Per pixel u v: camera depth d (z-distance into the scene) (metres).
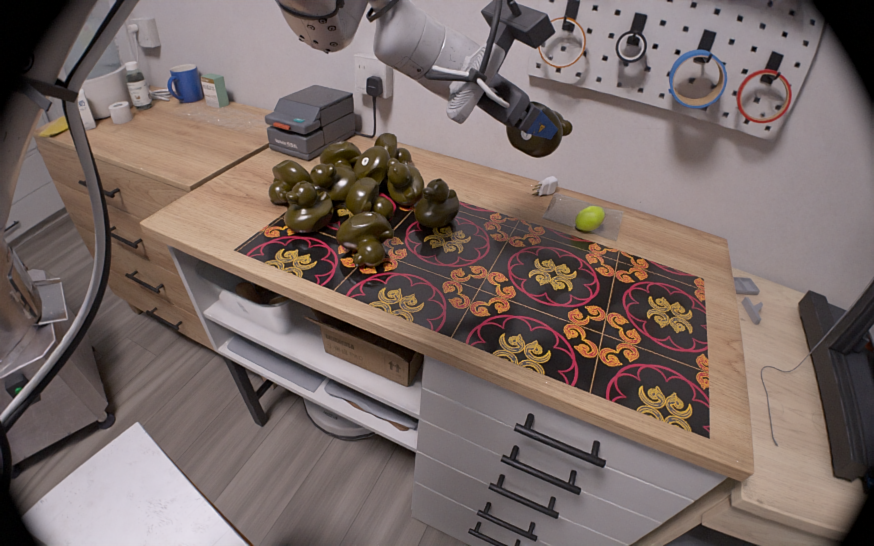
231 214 0.749
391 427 0.885
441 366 0.599
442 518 1.007
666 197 0.847
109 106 1.015
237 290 0.890
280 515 1.098
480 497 0.829
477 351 0.560
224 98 1.125
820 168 0.675
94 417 1.145
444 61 0.439
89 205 1.094
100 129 1.005
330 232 0.729
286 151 0.923
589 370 0.550
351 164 0.854
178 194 0.850
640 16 0.650
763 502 0.483
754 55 0.609
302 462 1.216
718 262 0.761
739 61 0.626
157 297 1.268
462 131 0.953
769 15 0.560
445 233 0.754
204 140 0.970
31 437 1.013
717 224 0.832
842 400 0.545
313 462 1.219
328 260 0.673
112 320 1.537
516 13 0.436
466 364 0.552
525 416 0.587
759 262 0.837
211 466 1.176
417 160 0.959
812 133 0.649
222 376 1.407
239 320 0.900
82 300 1.597
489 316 0.609
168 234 0.694
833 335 0.619
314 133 0.899
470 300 0.630
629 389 0.531
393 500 1.159
